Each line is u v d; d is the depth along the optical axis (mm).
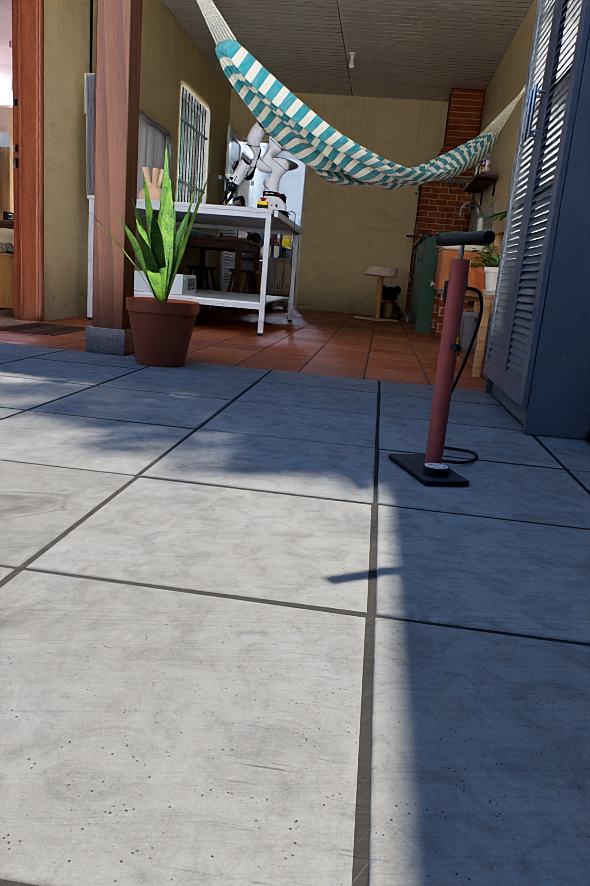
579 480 1772
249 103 3677
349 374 3390
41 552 1074
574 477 1799
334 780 638
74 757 638
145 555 1092
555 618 994
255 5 6244
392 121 9045
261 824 580
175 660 809
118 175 3195
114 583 987
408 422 2324
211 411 2233
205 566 1071
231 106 9248
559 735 729
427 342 5713
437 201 8313
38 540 1112
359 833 581
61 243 4892
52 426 1860
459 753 687
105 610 909
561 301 2187
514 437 2231
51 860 528
